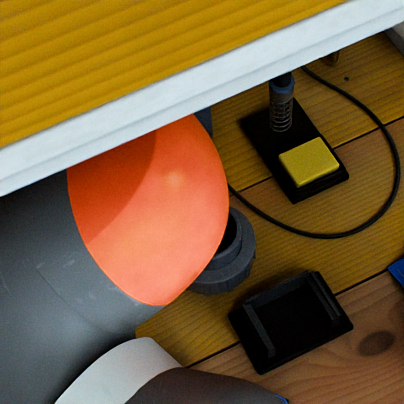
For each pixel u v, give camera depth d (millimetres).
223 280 969
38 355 533
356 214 1066
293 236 1057
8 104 259
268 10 279
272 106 1073
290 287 996
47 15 238
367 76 1172
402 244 1042
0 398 543
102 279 523
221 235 565
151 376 536
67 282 522
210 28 273
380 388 955
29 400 532
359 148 1114
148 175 516
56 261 519
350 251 1041
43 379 530
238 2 270
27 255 523
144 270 527
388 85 1162
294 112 1135
